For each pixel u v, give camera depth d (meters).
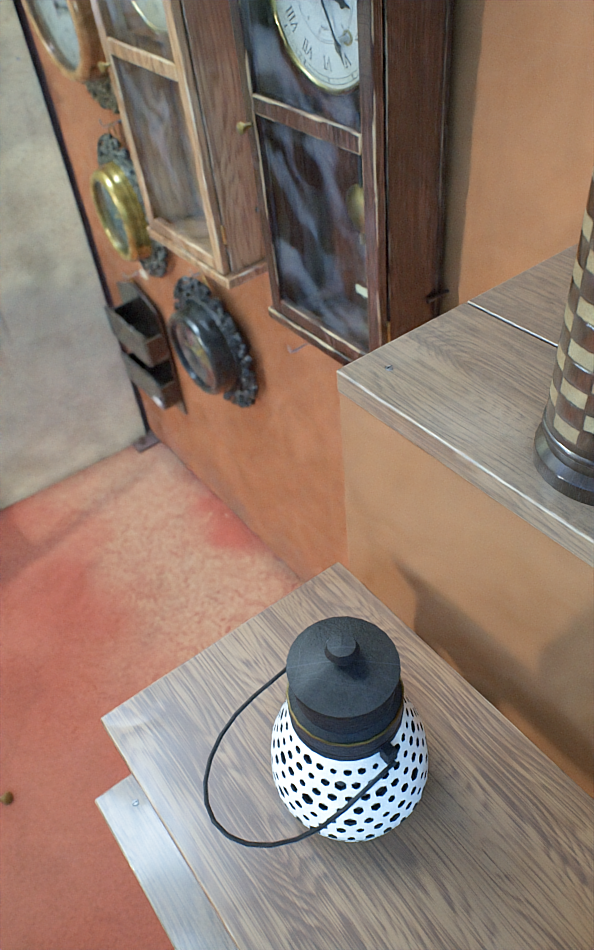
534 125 0.729
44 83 1.694
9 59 1.617
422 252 0.878
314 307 1.096
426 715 0.570
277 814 0.526
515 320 0.646
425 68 0.742
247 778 0.546
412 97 0.751
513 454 0.527
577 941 0.463
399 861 0.500
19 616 1.910
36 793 1.575
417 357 0.620
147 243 1.544
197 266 1.240
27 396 2.050
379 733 0.432
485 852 0.500
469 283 0.900
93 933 1.382
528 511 0.502
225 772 0.550
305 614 0.643
